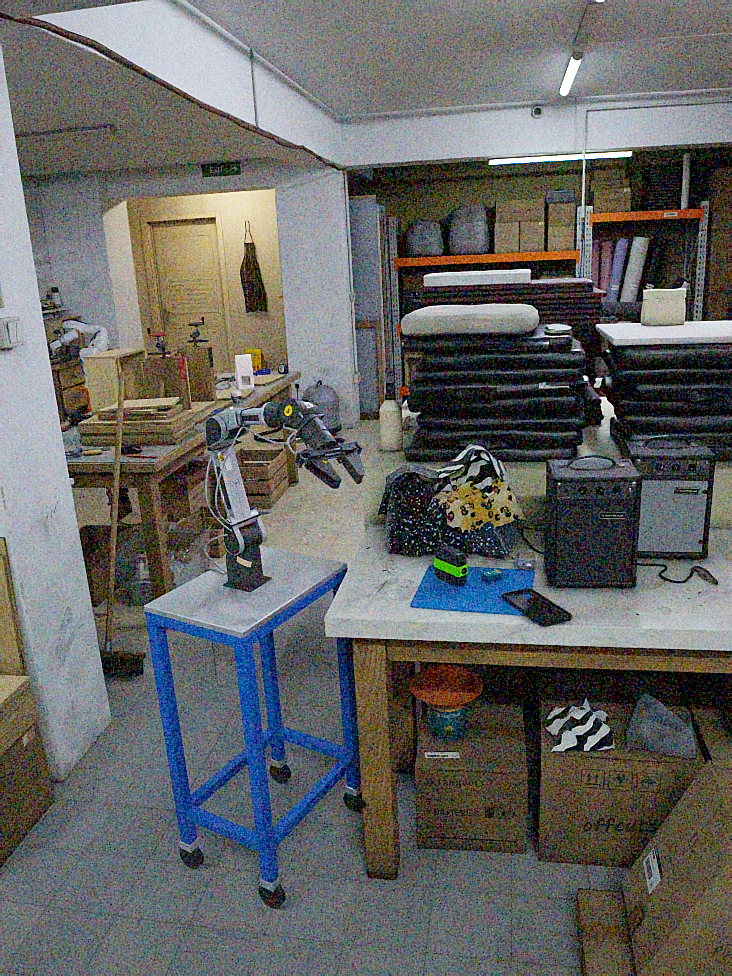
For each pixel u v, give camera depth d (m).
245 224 8.351
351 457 1.604
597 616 1.690
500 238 7.439
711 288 7.126
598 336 2.599
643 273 7.669
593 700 2.165
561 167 7.667
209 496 5.101
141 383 4.485
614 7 3.694
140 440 3.473
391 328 8.451
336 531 4.587
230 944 1.848
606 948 1.679
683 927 1.516
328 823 2.238
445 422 2.284
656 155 7.483
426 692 2.164
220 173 6.705
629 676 2.270
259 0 3.355
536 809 2.248
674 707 2.107
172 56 3.179
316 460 1.567
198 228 8.594
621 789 1.943
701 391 2.112
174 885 2.036
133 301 7.454
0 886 2.051
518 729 2.182
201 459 5.524
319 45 4.161
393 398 2.442
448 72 4.980
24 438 2.269
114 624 3.550
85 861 2.131
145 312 8.885
